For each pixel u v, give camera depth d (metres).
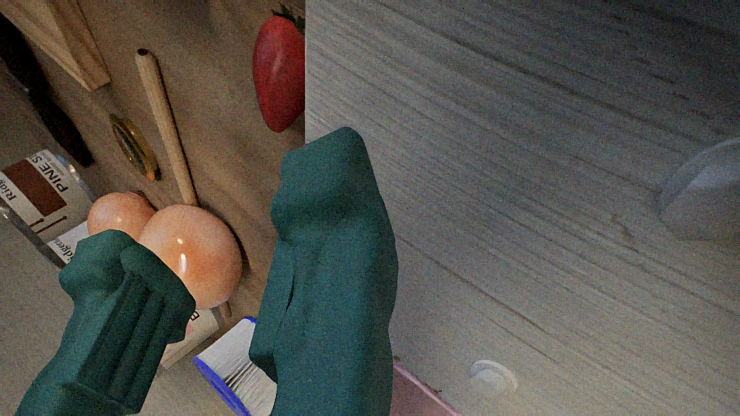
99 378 0.078
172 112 0.248
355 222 0.059
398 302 0.136
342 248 0.058
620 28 0.059
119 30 0.234
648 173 0.067
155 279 0.092
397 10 0.078
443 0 0.072
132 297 0.087
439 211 0.099
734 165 0.059
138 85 0.259
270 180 0.212
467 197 0.091
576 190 0.075
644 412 0.097
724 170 0.059
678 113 0.061
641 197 0.069
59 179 0.593
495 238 0.093
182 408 0.665
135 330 0.087
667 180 0.065
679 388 0.087
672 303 0.077
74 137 0.443
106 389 0.079
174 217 0.265
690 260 0.071
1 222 0.848
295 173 0.061
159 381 0.688
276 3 0.141
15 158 0.926
